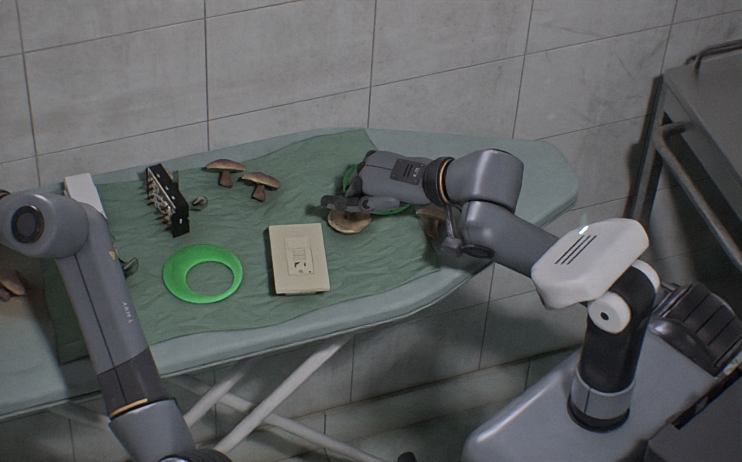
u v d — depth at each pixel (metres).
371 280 2.310
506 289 3.048
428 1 2.495
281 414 3.075
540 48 2.645
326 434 3.152
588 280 1.699
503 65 2.643
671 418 1.724
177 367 2.213
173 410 1.979
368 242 2.360
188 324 2.243
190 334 2.233
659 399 1.895
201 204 2.348
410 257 2.344
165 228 2.336
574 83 2.729
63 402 2.182
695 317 2.019
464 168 2.193
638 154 2.911
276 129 2.569
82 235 1.997
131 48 2.363
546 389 1.898
